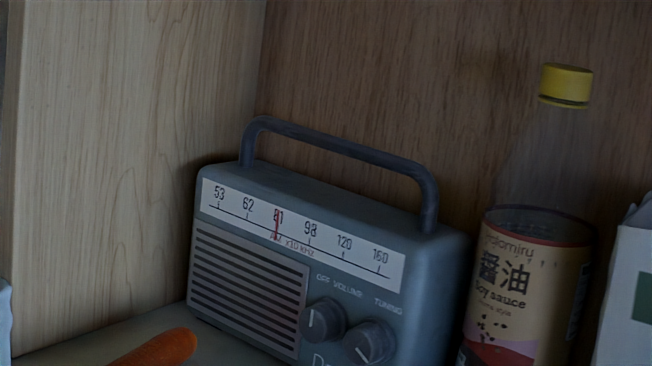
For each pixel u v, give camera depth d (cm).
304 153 85.4
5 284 56.5
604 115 69.7
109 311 78.6
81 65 69.6
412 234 68.3
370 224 69.4
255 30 85.1
